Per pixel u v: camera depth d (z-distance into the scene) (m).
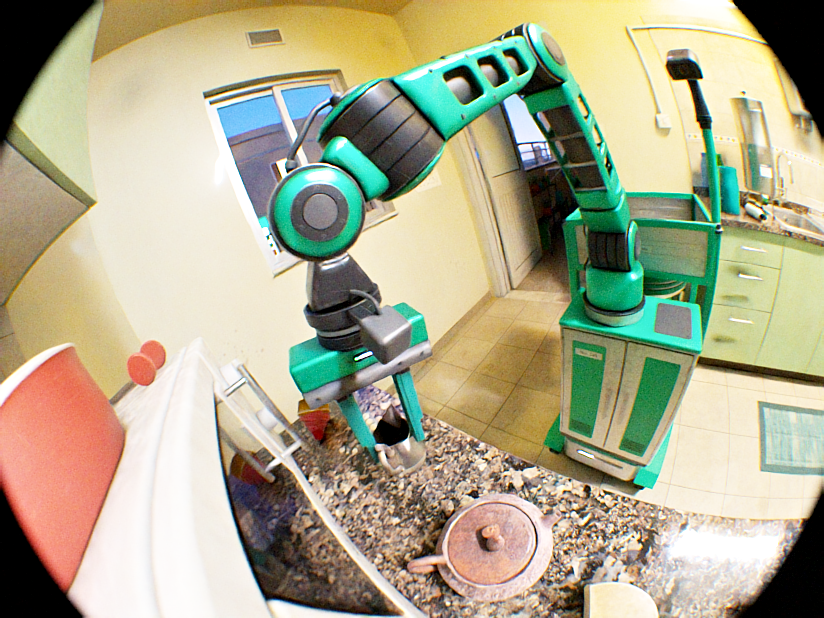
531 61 0.214
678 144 0.782
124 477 0.071
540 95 0.288
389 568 0.211
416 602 0.167
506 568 0.147
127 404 0.188
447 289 2.091
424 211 1.832
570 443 0.859
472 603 0.152
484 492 0.267
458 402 1.540
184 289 0.898
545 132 0.352
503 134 2.203
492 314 2.269
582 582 0.128
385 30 1.319
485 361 1.776
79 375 0.077
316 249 0.168
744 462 0.358
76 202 0.135
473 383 1.635
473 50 0.174
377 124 0.154
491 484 0.273
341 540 0.211
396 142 0.164
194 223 0.888
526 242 2.637
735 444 0.460
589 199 0.417
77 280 0.358
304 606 0.064
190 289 0.918
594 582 0.121
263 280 1.160
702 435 0.637
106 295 0.564
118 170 0.544
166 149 0.699
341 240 0.174
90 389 0.084
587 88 0.988
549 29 0.839
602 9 0.509
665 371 0.440
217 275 1.002
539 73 0.237
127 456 0.090
